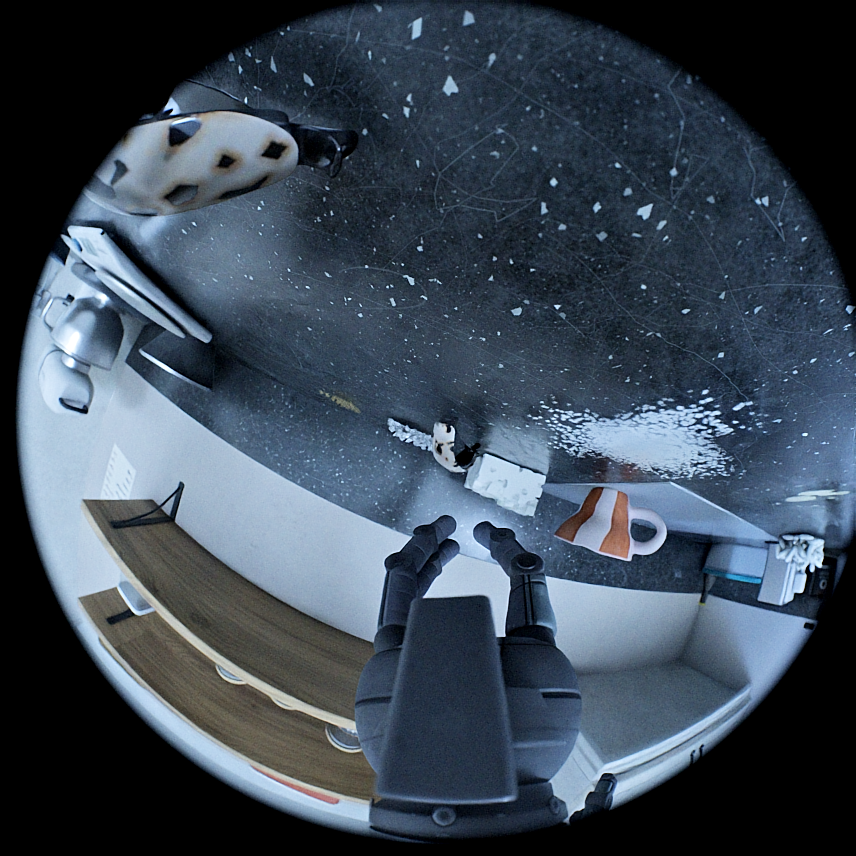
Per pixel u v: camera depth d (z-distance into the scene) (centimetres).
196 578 31.0
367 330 13.6
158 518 36.7
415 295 9.3
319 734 25.9
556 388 11.9
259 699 27.7
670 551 54.1
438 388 18.3
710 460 10.5
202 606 25.8
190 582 28.8
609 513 24.1
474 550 49.7
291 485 49.6
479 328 9.9
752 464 8.2
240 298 14.6
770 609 23.5
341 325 14.0
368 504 49.6
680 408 8.3
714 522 22.7
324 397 44.3
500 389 14.6
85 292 18.8
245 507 46.5
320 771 15.8
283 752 16.8
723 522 20.9
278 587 43.0
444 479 52.7
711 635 39.3
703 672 31.9
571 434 16.6
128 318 42.9
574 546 52.0
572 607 49.3
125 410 44.7
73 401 17.6
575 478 29.3
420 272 8.0
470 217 5.3
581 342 8.2
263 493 48.1
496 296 7.9
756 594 31.5
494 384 14.3
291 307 13.7
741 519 17.1
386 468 51.9
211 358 39.8
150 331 50.8
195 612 23.4
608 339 7.4
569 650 45.9
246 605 34.0
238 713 20.6
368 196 5.4
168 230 7.4
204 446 48.0
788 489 7.4
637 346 6.9
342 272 9.2
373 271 8.6
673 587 51.2
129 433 43.6
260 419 50.6
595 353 8.3
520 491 33.4
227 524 44.6
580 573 50.4
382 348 15.2
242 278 11.6
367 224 6.4
